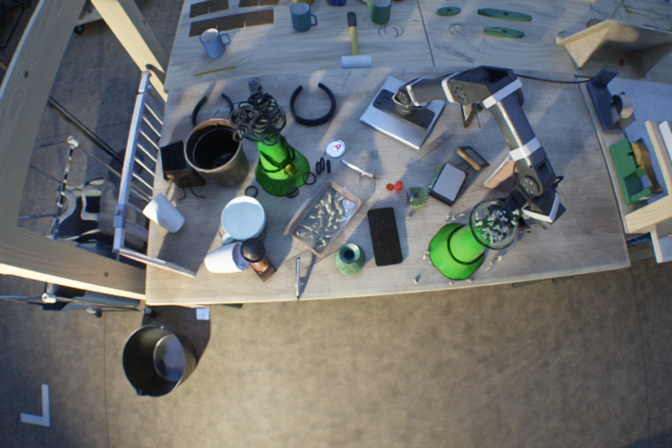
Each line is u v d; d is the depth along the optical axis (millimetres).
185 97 1126
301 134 1079
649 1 1378
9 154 637
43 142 2006
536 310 1704
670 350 1615
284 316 1710
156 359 1639
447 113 1100
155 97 1457
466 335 1678
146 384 1475
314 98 1115
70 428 1521
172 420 1560
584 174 1045
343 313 1713
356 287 954
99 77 2140
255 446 1535
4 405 1532
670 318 1667
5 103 613
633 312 1685
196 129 915
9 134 634
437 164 1050
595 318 1684
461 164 1051
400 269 967
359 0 1288
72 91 2117
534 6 1311
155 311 1695
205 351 1660
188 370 1501
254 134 753
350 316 1709
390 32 1246
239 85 1135
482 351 1655
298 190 1005
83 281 796
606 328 1667
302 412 1584
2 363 1602
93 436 1517
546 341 1660
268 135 759
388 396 1604
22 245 597
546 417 1552
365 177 1039
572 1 1334
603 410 1546
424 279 959
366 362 1649
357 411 1585
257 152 1064
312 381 1625
